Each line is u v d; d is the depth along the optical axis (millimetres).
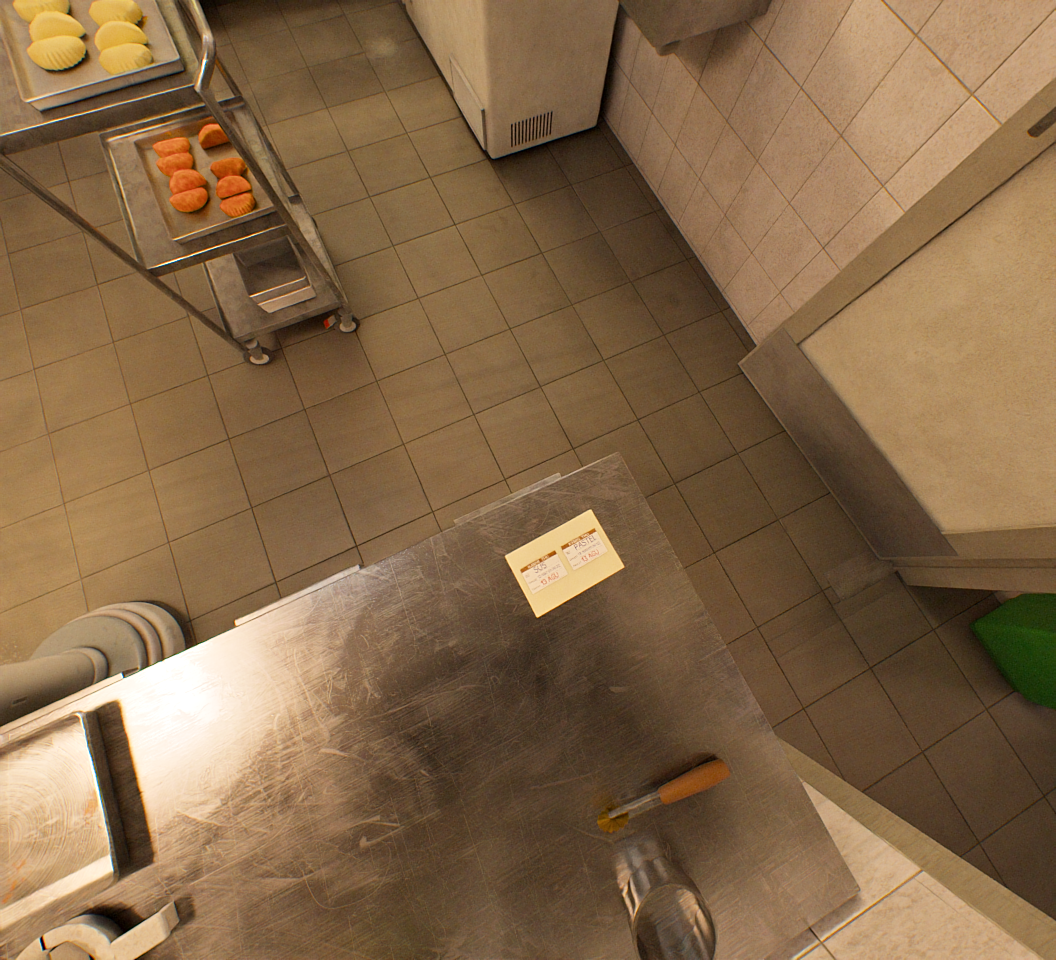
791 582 1362
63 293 1510
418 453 1417
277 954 429
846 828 562
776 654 1304
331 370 1480
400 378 1484
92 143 1684
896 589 1372
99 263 1547
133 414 1409
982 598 1377
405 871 452
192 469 1369
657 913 452
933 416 1032
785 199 1233
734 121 1276
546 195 1719
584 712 499
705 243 1599
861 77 946
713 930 419
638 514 563
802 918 457
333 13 1931
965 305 872
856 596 1360
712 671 517
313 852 452
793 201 1213
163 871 442
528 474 1415
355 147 1738
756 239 1383
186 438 1395
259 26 1890
